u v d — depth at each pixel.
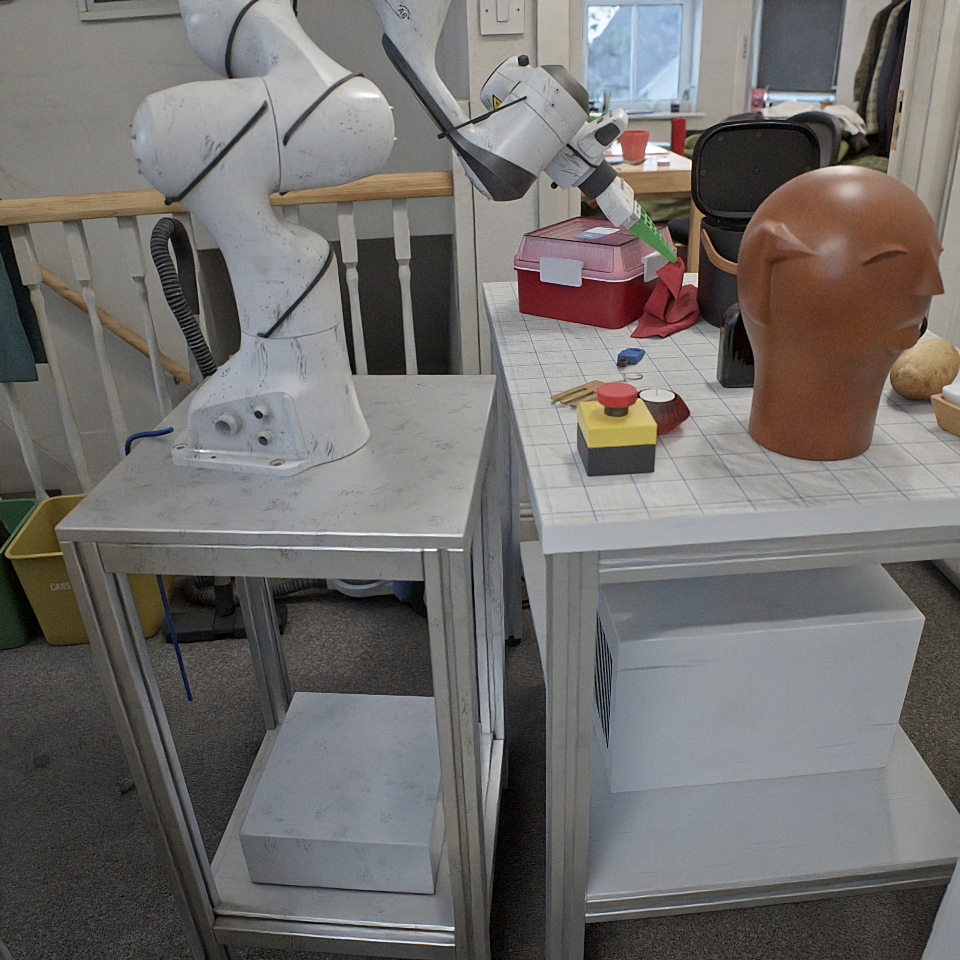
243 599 1.327
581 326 1.293
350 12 2.439
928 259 0.762
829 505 0.793
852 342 0.790
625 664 1.077
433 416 1.044
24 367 1.850
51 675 1.803
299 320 0.881
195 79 2.482
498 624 1.306
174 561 0.843
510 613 1.816
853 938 1.212
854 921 1.236
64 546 0.844
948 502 0.800
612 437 0.841
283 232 0.848
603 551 0.811
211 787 1.517
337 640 1.883
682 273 1.252
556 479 0.859
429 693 1.722
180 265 1.770
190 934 1.127
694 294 1.315
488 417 1.046
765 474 0.852
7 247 1.799
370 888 1.149
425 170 2.660
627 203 1.181
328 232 2.720
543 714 1.657
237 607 1.990
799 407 0.854
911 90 1.797
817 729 1.153
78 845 1.407
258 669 1.391
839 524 0.803
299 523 0.826
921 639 1.806
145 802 1.010
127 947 1.240
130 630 0.918
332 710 1.327
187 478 0.920
